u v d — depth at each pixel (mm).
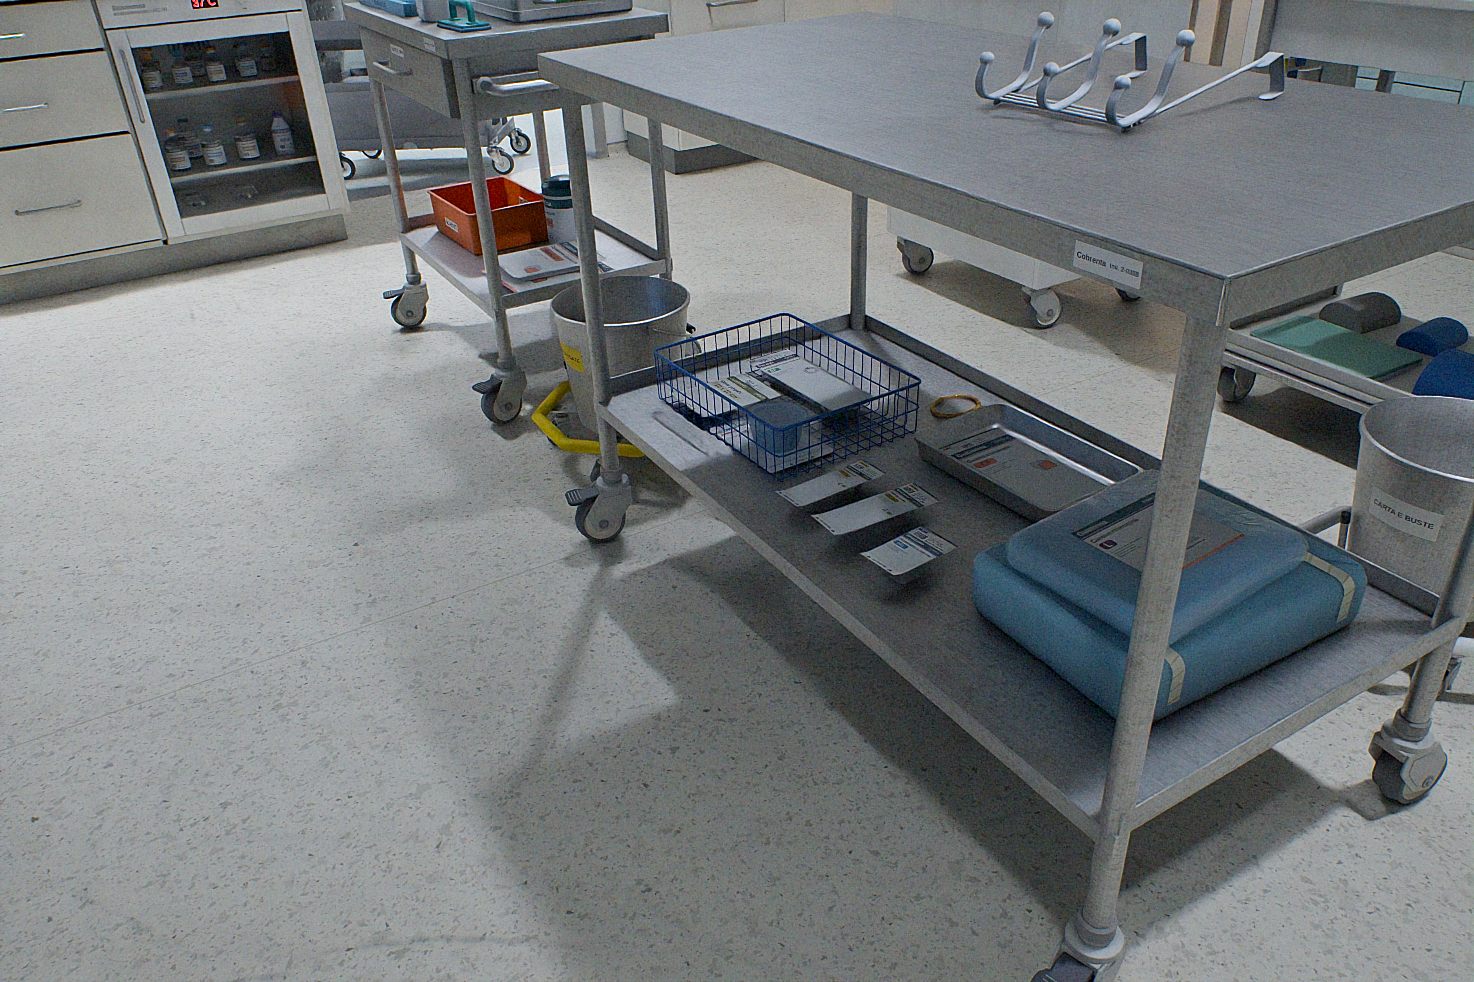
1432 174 1002
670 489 2361
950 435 1853
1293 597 1314
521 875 1489
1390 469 1676
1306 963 1332
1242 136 1146
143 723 1780
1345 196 954
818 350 2216
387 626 1979
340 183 3845
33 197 3380
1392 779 1504
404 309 3164
